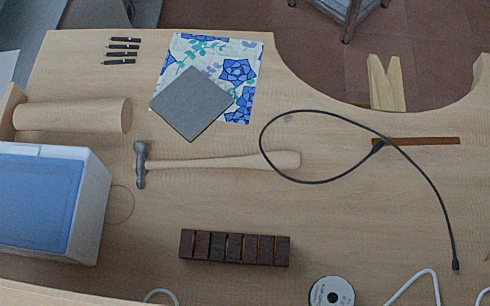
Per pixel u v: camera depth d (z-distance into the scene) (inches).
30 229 20.27
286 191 23.23
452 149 23.99
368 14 68.68
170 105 25.03
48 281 21.31
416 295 20.53
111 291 21.09
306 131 24.75
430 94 66.42
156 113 25.55
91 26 42.50
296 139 24.55
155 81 26.55
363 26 72.70
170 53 27.39
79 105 23.97
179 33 28.10
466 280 20.68
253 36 27.86
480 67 27.08
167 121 24.87
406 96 66.40
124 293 21.05
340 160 23.92
